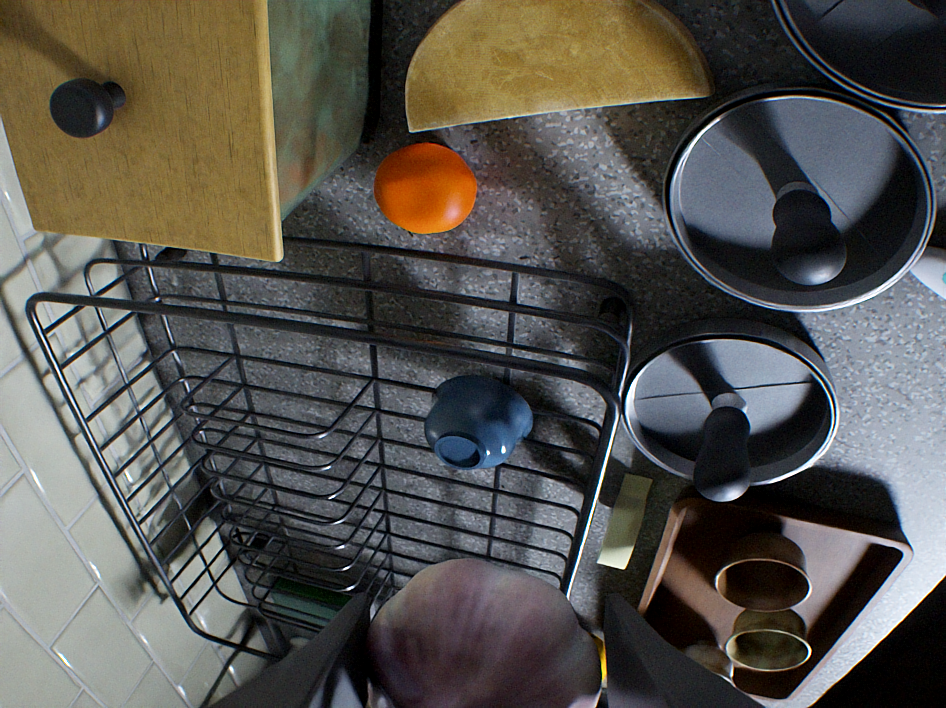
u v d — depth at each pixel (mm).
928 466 382
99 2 198
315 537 691
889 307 317
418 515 607
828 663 575
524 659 145
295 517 493
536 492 533
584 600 625
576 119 302
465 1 247
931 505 404
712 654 575
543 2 238
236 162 244
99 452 467
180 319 508
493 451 428
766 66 247
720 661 572
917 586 464
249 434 595
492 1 244
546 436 484
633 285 368
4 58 226
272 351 505
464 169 323
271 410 560
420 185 324
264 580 804
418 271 409
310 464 600
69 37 213
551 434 481
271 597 834
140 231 287
